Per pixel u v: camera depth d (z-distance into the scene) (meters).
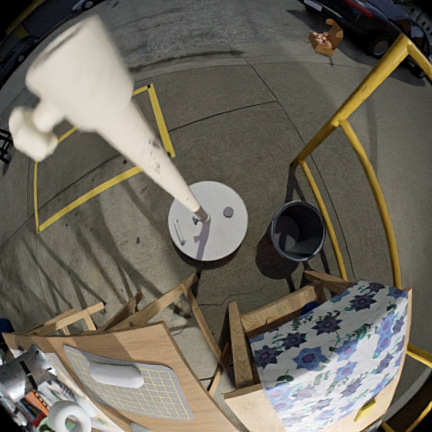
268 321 0.748
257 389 0.276
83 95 0.051
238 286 0.994
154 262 1.004
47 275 0.976
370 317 0.315
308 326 0.437
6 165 1.087
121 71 0.060
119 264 0.999
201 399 0.269
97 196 1.041
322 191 1.052
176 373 0.277
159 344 0.285
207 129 1.087
